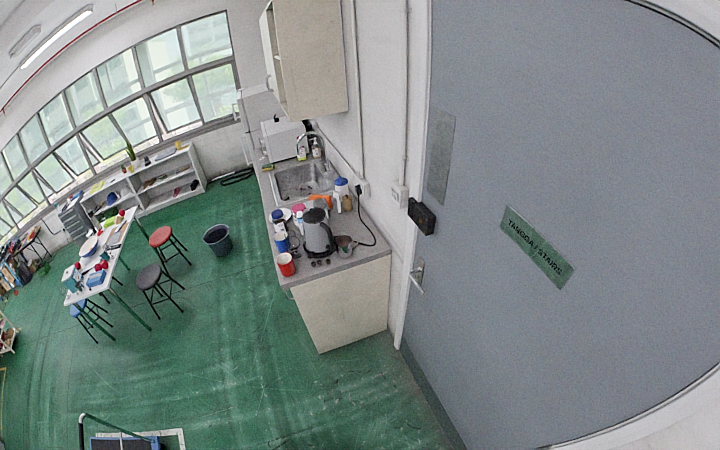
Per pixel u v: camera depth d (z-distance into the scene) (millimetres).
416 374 1658
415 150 859
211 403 1600
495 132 525
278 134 2048
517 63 385
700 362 127
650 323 251
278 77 1443
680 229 184
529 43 335
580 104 302
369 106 1107
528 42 335
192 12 2188
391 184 1070
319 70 1152
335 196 1556
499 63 426
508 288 641
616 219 306
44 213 2552
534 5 273
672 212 195
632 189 261
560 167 395
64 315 2035
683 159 153
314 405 1633
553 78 329
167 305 2247
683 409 130
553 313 498
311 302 1458
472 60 490
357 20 884
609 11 155
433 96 683
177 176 3348
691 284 168
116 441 1059
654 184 218
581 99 296
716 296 114
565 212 415
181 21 2204
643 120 201
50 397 1187
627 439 246
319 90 1225
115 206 3364
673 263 203
